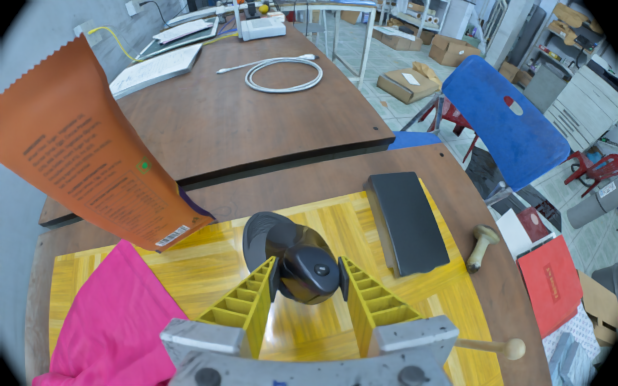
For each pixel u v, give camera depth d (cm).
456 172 24.9
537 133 31.7
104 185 8.6
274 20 54.5
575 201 105.2
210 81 37.3
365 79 173.9
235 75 38.0
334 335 15.6
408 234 17.9
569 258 33.7
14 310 12.1
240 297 9.3
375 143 28.1
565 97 123.1
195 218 17.0
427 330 5.2
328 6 91.5
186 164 25.5
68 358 10.6
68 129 5.5
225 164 25.3
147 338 14.1
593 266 71.7
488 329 14.3
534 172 31.5
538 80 162.4
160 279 17.7
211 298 17.1
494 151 44.1
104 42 41.9
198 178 25.0
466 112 52.5
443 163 25.6
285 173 24.5
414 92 143.2
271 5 85.0
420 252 16.9
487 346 7.5
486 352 13.0
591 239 83.9
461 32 206.7
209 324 5.8
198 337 5.1
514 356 5.4
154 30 78.6
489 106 45.1
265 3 76.0
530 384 9.6
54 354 10.4
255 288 10.1
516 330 13.6
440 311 16.1
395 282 17.9
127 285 16.8
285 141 27.2
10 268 13.9
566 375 16.1
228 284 17.9
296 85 34.9
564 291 29.1
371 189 21.1
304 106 31.3
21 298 14.3
